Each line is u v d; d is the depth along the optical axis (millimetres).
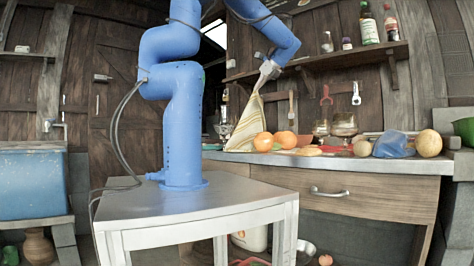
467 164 319
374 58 885
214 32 4435
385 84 920
